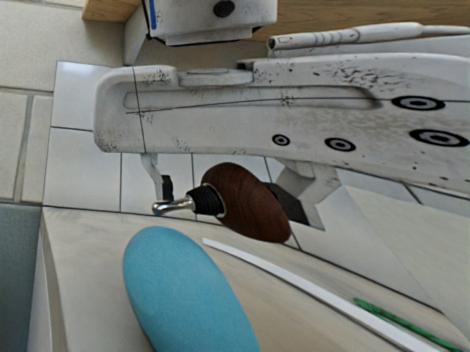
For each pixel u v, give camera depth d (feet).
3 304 1.581
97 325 0.626
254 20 0.602
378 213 1.453
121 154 1.856
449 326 1.665
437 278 1.403
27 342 1.560
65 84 1.949
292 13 1.824
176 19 0.658
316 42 0.678
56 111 1.886
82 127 1.872
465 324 1.396
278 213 0.680
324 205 1.894
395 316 1.380
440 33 0.666
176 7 0.655
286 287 1.176
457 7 1.854
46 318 0.906
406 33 0.659
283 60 0.660
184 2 0.640
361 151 0.645
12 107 1.896
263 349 0.773
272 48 0.715
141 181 1.809
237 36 0.643
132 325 0.653
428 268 1.409
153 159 0.767
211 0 0.608
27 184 1.761
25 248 1.659
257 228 0.694
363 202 1.473
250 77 0.663
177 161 1.871
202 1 0.616
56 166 1.782
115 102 0.756
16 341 1.557
